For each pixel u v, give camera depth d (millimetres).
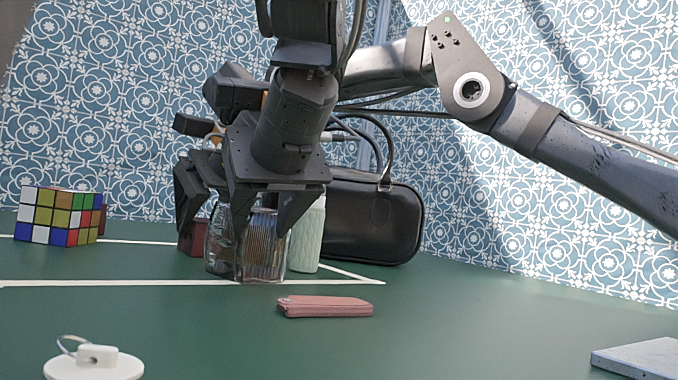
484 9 1255
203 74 1186
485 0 1256
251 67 1264
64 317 362
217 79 520
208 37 1187
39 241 649
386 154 1456
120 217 1092
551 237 1057
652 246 913
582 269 1002
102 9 1038
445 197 1278
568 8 1088
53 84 993
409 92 630
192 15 1159
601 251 979
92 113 1041
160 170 1139
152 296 458
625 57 987
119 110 1074
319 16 387
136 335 344
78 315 371
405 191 898
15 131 959
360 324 462
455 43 530
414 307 575
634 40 978
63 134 1011
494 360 405
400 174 1405
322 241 879
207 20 1182
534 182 1101
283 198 574
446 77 532
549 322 598
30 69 967
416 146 1372
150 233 919
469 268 1082
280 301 465
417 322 502
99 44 1040
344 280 694
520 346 463
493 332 504
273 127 467
